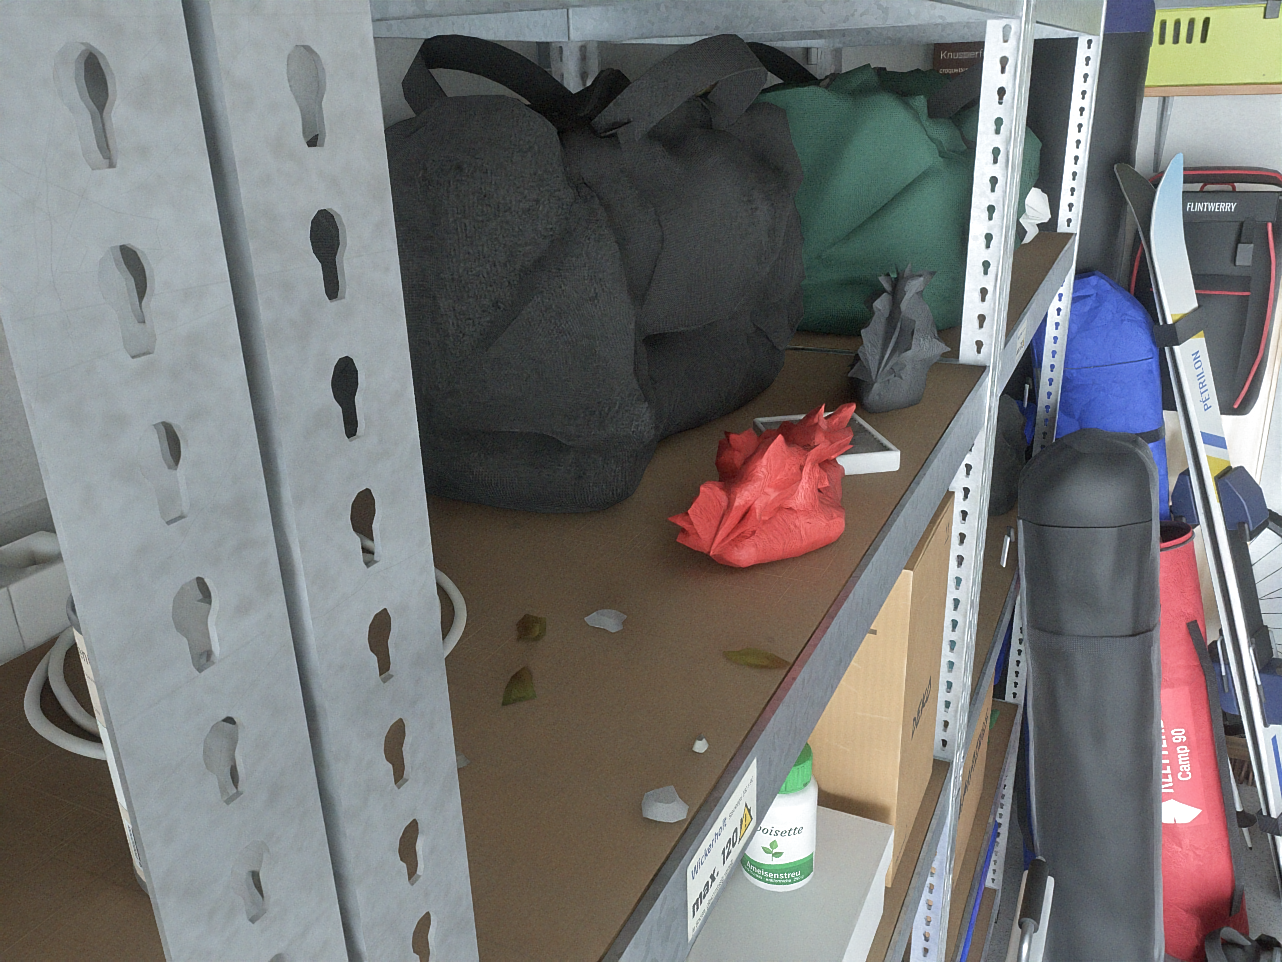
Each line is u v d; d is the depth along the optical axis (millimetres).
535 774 433
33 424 133
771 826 828
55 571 551
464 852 241
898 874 1000
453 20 901
